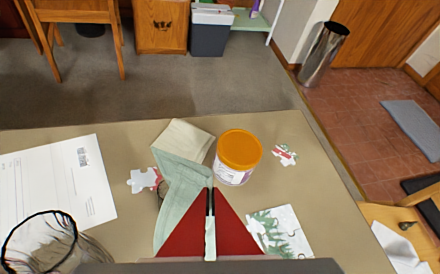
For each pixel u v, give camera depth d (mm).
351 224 558
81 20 1369
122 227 462
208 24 1796
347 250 519
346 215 570
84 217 459
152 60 1881
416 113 2117
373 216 885
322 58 1830
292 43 2024
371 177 1586
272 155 636
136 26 1688
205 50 1978
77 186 492
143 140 588
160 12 1649
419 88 2399
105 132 582
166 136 598
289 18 2030
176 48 1898
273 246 491
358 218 571
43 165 504
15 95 1445
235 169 501
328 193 597
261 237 498
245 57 2148
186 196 200
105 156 544
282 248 492
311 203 571
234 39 2295
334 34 1685
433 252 844
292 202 563
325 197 589
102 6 1385
